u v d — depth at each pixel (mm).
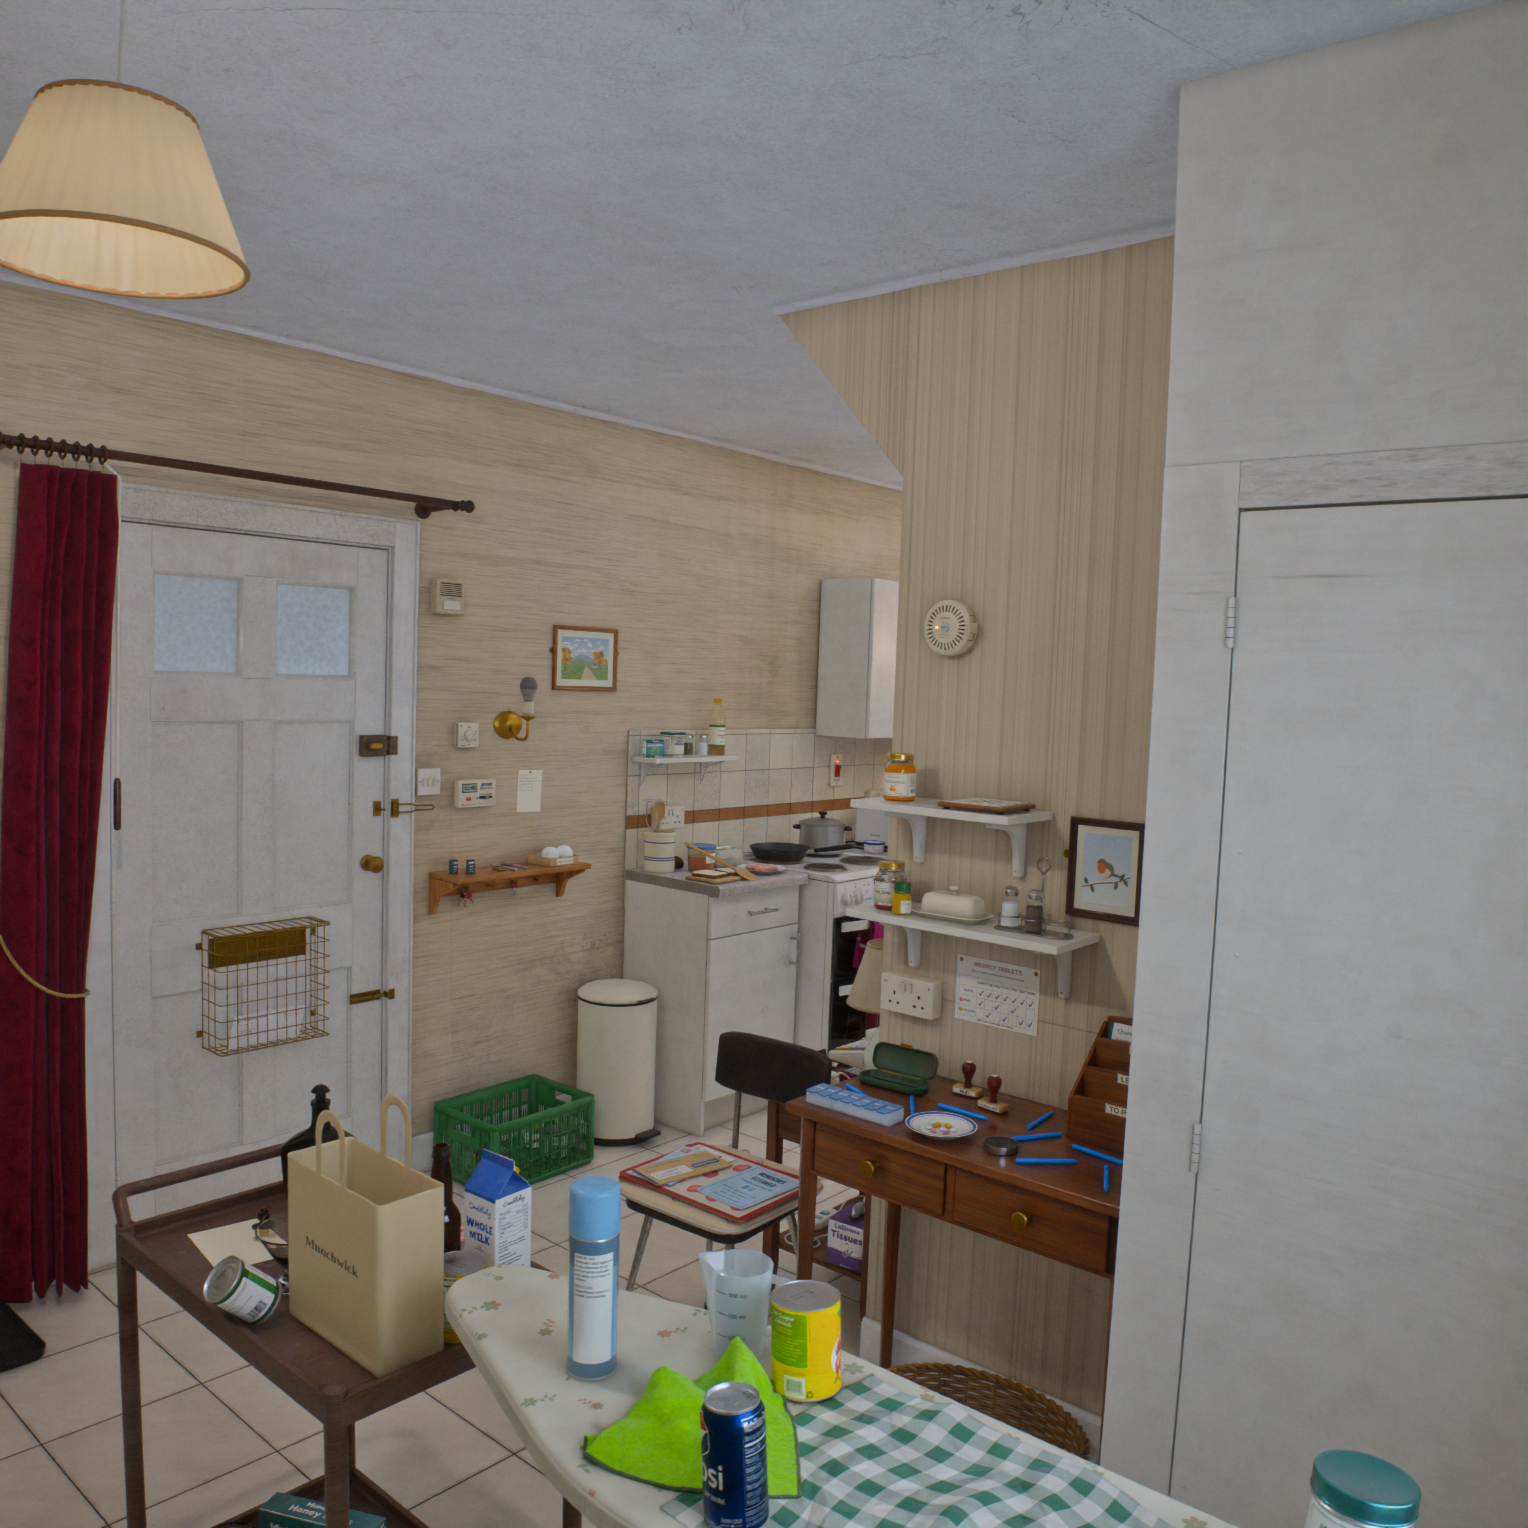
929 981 2846
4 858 2952
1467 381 1618
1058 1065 2664
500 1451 2605
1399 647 1685
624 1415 1272
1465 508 1624
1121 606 2541
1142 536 2506
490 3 1702
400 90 1975
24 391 3028
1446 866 1653
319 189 2407
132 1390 1956
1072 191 2298
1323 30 1675
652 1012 4432
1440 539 1646
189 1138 3513
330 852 3798
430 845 4056
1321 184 1730
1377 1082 1718
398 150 2214
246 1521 2143
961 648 2755
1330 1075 1760
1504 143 1574
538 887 4414
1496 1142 1619
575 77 1920
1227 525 1835
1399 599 1683
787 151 2176
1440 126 1624
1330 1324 1765
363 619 3811
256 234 2671
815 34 1764
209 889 3512
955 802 2617
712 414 4432
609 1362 1342
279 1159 3720
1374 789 1712
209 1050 3480
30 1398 2680
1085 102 1937
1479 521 1613
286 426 3568
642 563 4680
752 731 5213
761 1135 4542
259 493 3522
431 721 4024
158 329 3266
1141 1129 1952
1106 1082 2450
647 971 4656
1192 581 1873
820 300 3020
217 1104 3572
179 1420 2643
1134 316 2500
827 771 5622
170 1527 2298
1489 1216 1625
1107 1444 2000
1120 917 2553
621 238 2651
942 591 2822
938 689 2837
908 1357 2923
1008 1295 2759
